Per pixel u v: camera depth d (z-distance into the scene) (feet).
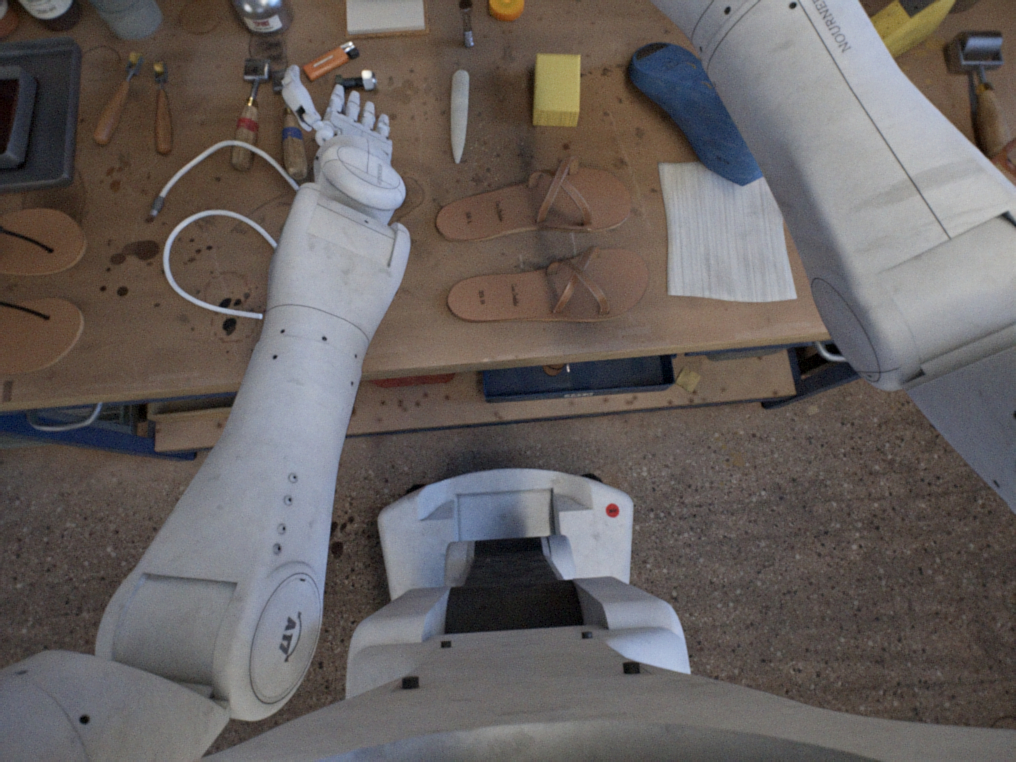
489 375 4.510
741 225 2.305
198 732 0.818
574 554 3.626
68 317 2.189
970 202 0.864
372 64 2.507
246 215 2.325
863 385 5.168
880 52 0.933
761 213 2.318
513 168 2.377
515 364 2.237
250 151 2.325
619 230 2.305
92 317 2.217
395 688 0.583
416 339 2.192
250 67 2.454
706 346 2.231
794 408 5.117
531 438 5.055
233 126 2.430
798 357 5.235
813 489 4.939
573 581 1.540
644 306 2.224
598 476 4.971
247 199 2.343
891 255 0.900
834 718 0.373
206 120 2.437
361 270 1.386
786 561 4.791
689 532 4.852
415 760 0.388
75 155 2.390
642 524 4.870
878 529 4.854
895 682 4.559
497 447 5.036
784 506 4.904
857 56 0.921
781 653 4.615
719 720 0.386
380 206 1.563
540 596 1.450
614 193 2.318
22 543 4.841
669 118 2.436
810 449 5.025
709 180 2.356
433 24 2.560
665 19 2.564
